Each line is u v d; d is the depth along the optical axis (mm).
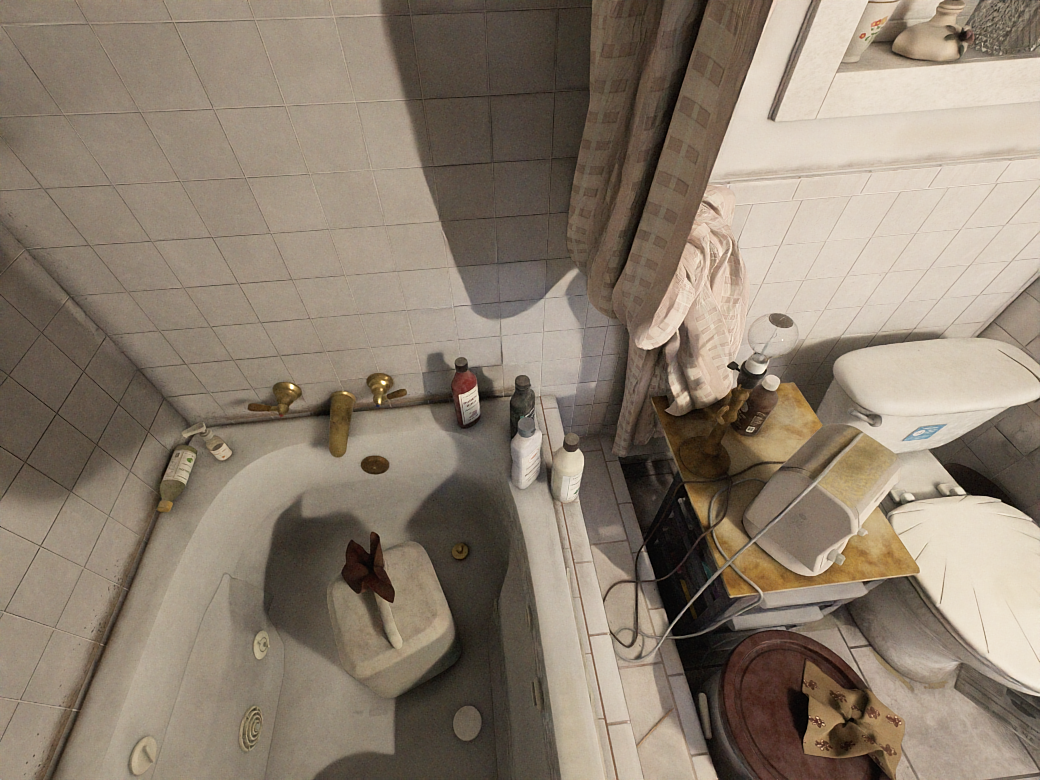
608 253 719
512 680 1072
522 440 1046
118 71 712
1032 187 1068
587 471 1524
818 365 1472
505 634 1134
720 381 1088
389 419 1329
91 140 776
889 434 1259
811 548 870
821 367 1482
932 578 1118
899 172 998
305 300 1058
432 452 1361
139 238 907
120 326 1053
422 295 1086
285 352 1167
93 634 961
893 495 1289
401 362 1242
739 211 1019
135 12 666
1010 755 1243
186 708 1035
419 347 1209
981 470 1484
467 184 901
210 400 1265
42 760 841
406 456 1367
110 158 798
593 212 757
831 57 805
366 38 715
